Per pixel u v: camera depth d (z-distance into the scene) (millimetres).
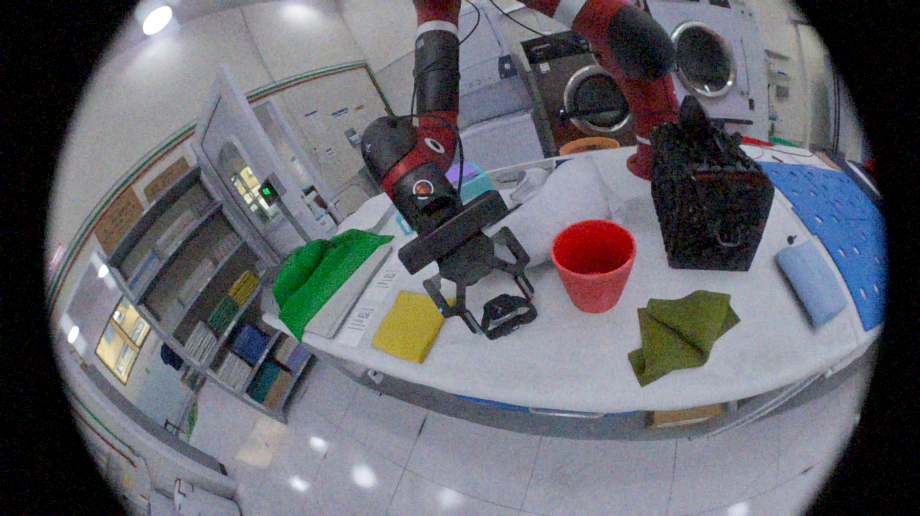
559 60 1233
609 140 1378
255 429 1355
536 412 328
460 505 703
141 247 636
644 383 206
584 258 337
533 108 1840
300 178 4919
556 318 328
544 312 344
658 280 290
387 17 2056
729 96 798
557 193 338
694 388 168
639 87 351
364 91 2674
